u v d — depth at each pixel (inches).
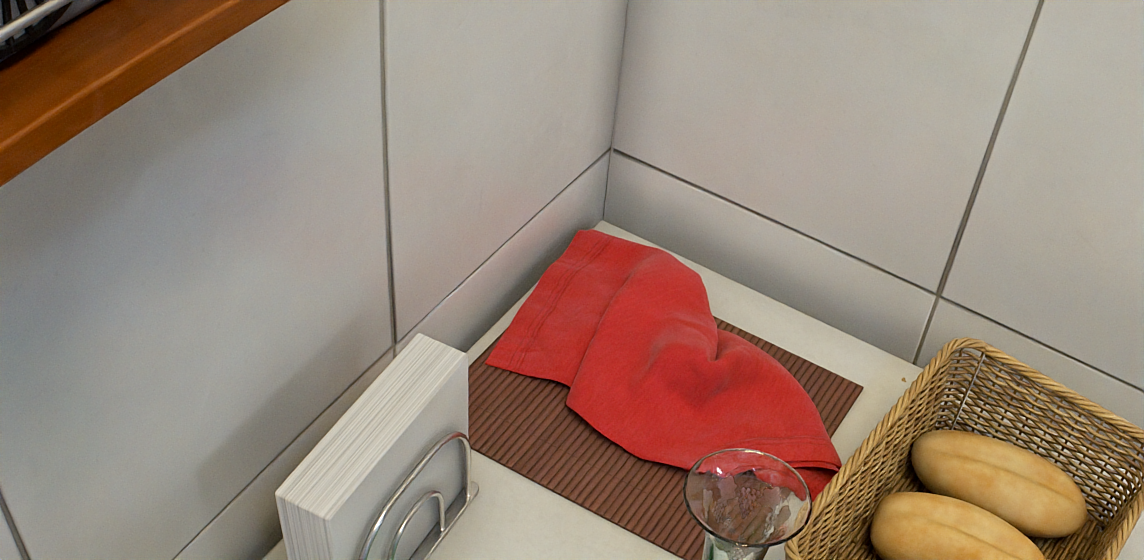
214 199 24.29
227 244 25.34
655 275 38.86
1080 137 34.25
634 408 36.47
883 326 41.48
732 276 42.92
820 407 38.53
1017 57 33.58
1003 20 33.08
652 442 36.08
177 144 22.53
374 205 30.06
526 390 36.75
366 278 31.21
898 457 36.10
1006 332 39.52
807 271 41.39
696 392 36.88
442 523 32.66
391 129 29.16
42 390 21.79
